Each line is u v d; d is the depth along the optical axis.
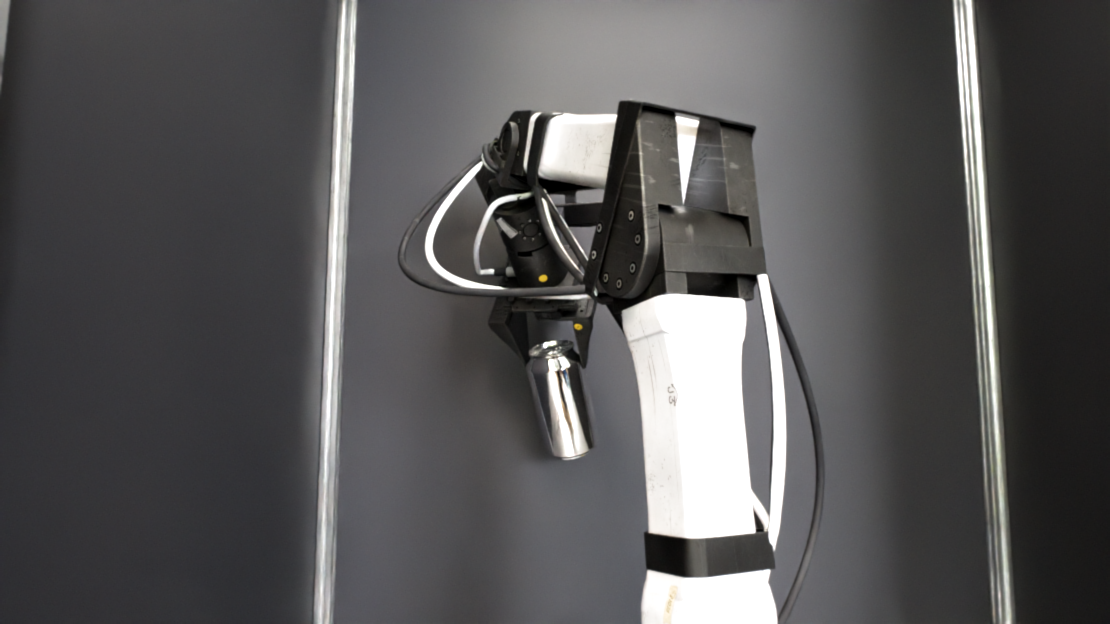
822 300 0.909
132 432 0.464
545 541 0.868
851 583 0.869
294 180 0.765
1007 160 0.872
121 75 0.448
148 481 0.483
